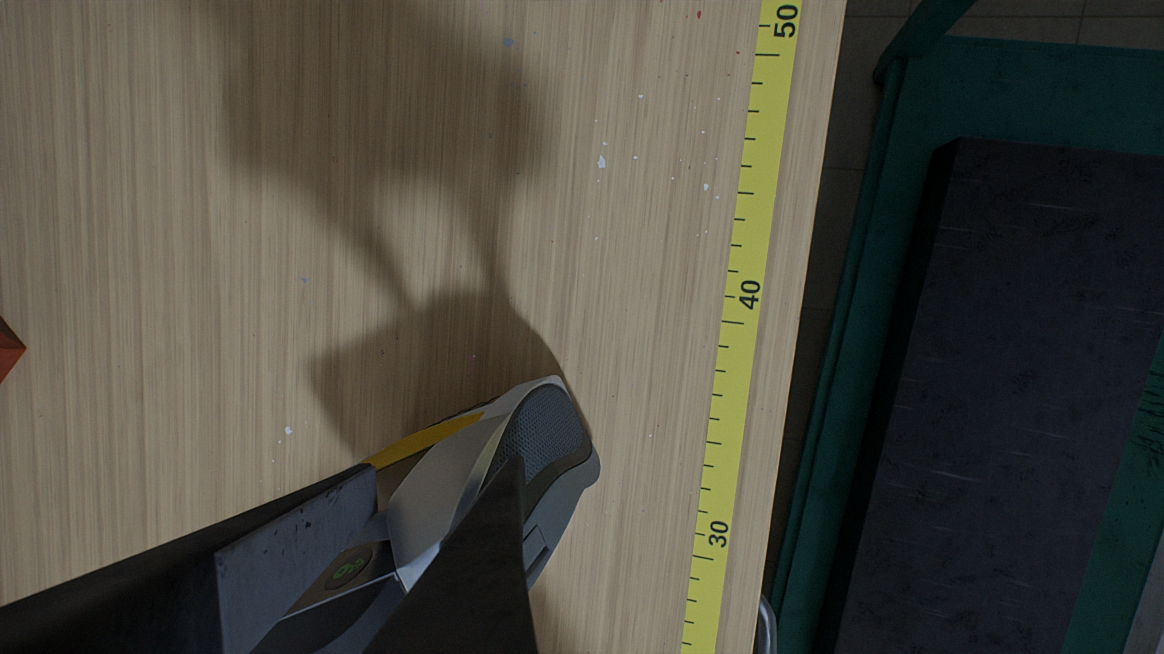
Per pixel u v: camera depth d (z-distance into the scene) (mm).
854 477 877
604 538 263
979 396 744
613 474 259
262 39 268
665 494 255
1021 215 710
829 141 973
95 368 312
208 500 308
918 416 762
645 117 237
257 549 111
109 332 307
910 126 813
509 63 246
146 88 284
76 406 318
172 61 280
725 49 227
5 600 347
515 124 248
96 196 298
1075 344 715
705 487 250
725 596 255
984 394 743
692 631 260
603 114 240
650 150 238
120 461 317
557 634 274
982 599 774
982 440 750
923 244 771
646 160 239
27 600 82
